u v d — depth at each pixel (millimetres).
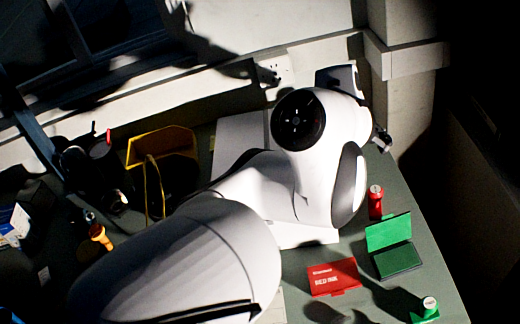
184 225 272
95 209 941
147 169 918
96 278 217
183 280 231
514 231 783
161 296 217
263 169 508
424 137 1096
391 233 679
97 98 944
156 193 889
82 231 889
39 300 787
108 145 951
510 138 841
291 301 678
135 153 992
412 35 838
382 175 816
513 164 835
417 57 857
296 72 987
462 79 1021
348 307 645
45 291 801
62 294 787
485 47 1023
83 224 880
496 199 850
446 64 881
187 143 1015
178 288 226
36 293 802
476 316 1076
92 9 3811
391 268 660
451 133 1034
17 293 812
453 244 1197
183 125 1084
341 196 458
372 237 677
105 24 3538
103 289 209
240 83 986
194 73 946
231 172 506
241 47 939
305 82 1044
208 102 1043
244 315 263
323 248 735
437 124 1117
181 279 230
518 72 992
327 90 462
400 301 626
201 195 402
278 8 876
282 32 925
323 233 712
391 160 836
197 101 1034
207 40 910
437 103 1074
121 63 979
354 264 681
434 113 1117
